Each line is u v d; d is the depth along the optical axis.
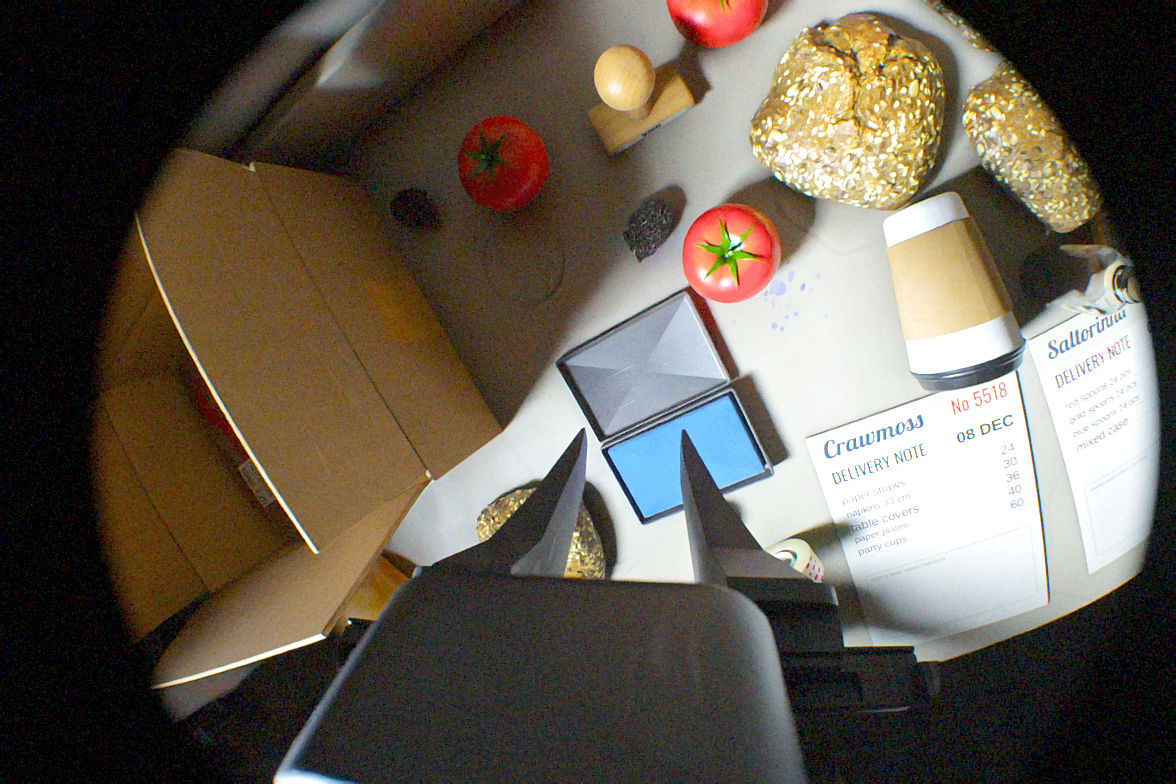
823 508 0.345
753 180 0.285
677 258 0.309
